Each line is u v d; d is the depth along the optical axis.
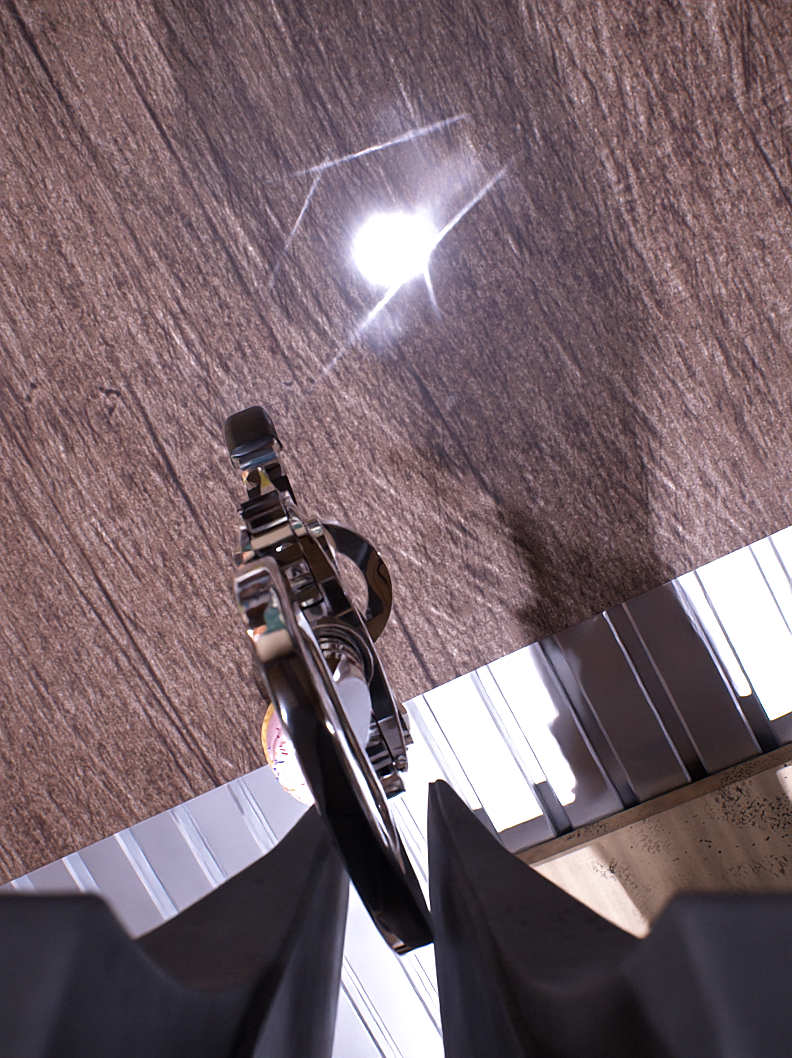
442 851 0.111
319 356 0.408
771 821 0.404
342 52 0.382
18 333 0.426
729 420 0.389
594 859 0.420
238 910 0.083
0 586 0.453
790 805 0.402
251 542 0.160
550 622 0.417
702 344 0.384
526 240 0.386
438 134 0.383
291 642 0.099
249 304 0.408
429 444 0.409
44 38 0.398
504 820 0.442
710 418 0.390
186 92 0.394
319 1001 0.099
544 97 0.374
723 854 0.411
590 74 0.370
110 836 0.475
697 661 0.413
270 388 0.414
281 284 0.404
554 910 0.083
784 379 0.382
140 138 0.400
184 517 0.432
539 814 0.438
